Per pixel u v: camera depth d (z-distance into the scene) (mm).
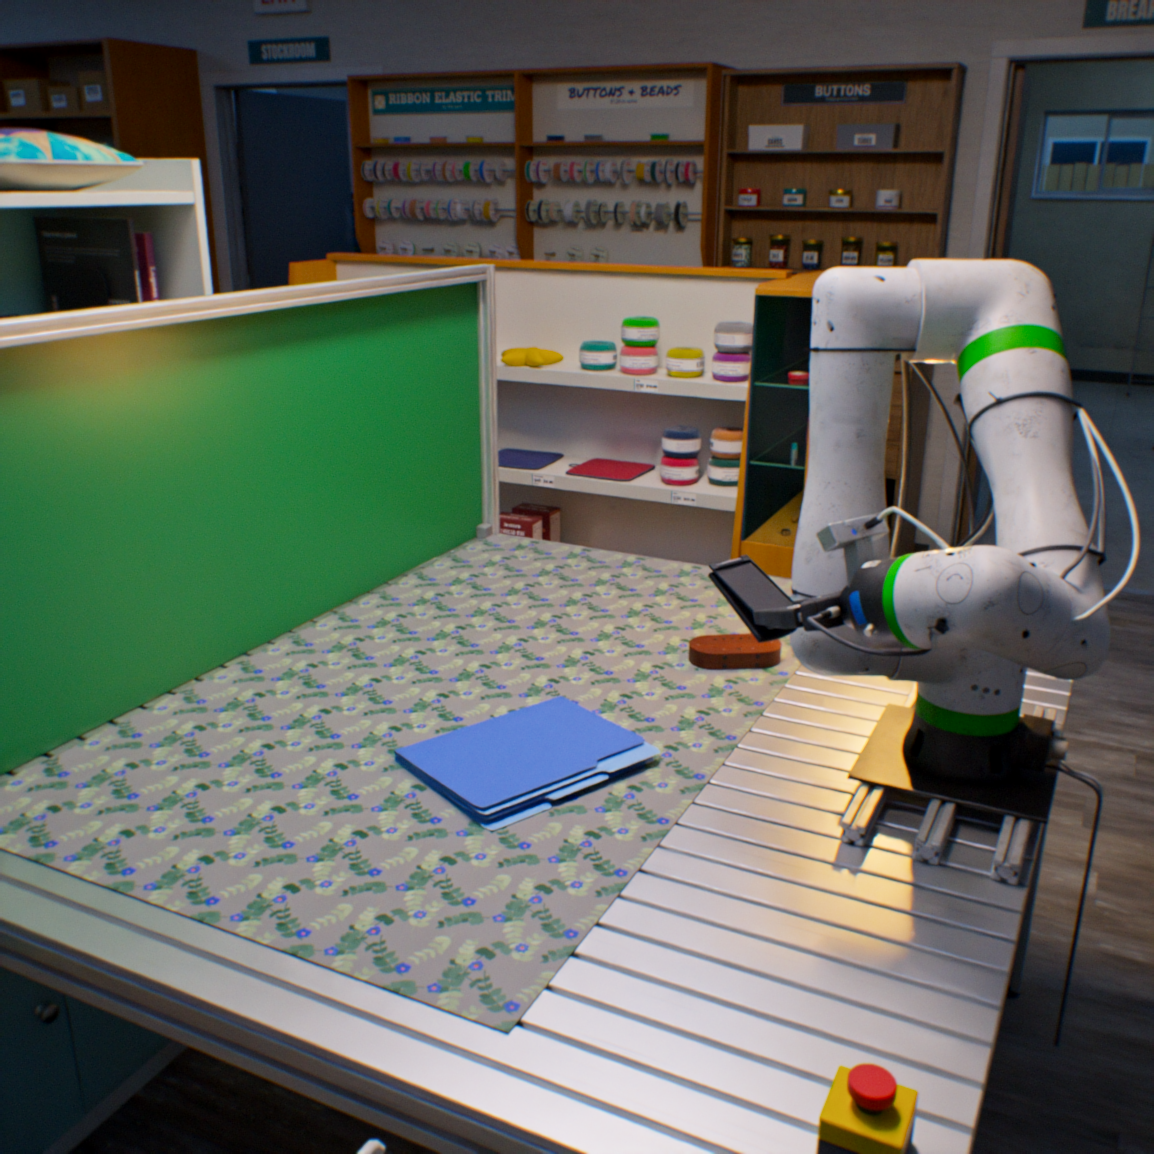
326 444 2101
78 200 1676
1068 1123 2068
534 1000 1151
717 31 4760
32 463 1547
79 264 1914
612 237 4997
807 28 4608
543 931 1255
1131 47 4151
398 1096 1053
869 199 4619
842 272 1398
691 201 4801
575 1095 1040
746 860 1393
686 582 2345
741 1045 1095
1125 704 3730
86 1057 1944
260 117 6173
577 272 3255
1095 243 9427
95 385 1620
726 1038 1104
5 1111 1804
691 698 1821
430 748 1620
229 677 1886
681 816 1488
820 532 1277
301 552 2085
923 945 1240
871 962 1213
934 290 1370
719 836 1454
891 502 5027
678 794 1536
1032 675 1928
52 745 1649
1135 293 9411
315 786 1550
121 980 1198
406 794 1532
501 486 3579
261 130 6194
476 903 1302
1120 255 9376
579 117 4899
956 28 4382
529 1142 998
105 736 1685
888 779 1510
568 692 1839
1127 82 8998
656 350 3121
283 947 1226
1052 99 9251
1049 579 1163
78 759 1618
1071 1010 2350
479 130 5114
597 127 4879
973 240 4569
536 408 3443
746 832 1453
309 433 2054
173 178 1884
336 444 2128
